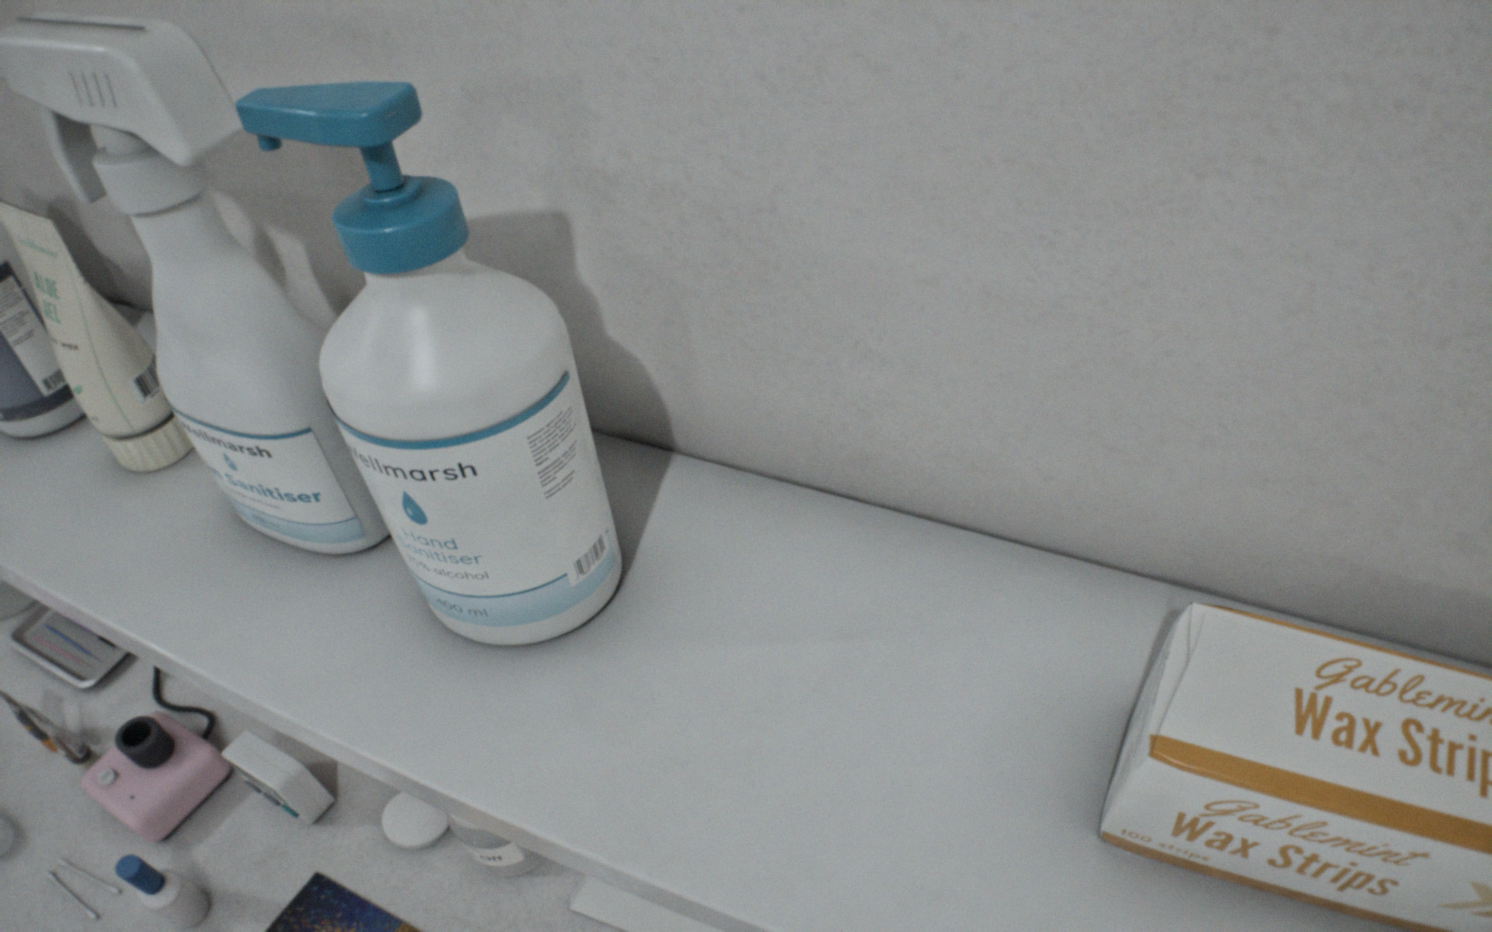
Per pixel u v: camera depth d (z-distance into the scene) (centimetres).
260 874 74.0
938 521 39.4
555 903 72.1
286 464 34.8
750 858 29.0
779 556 38.0
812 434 38.8
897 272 31.8
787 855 29.0
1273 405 29.2
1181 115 24.3
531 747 32.2
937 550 37.9
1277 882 26.1
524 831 30.2
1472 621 31.4
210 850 75.6
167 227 29.4
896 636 35.0
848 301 33.4
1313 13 21.1
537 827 30.0
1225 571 34.8
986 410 34.3
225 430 34.1
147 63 24.7
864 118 28.3
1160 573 36.3
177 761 76.6
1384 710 24.6
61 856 74.7
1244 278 26.8
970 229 29.5
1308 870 25.0
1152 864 28.0
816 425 38.4
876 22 26.0
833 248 32.1
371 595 37.4
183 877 73.7
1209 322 28.2
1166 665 26.4
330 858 75.2
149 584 38.3
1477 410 26.2
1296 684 25.5
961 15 24.9
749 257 33.8
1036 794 30.0
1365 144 22.7
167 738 76.6
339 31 33.8
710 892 28.2
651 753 31.9
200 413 34.2
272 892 72.9
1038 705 32.5
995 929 26.9
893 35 26.1
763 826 29.8
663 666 34.5
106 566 39.1
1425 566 30.7
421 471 28.2
